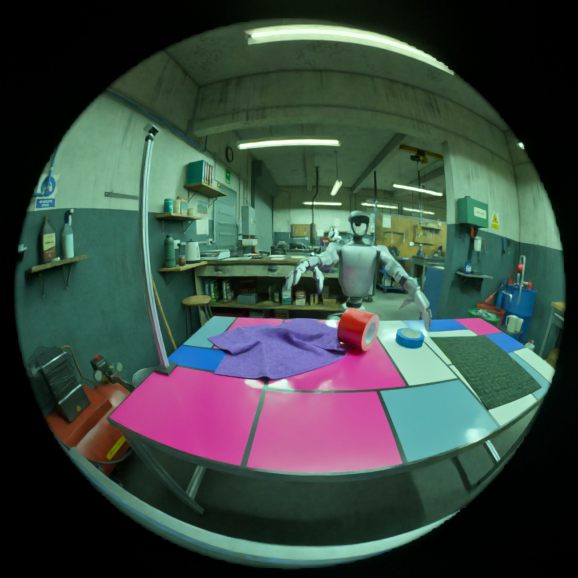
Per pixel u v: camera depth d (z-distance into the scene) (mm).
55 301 587
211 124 1611
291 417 407
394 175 4789
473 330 751
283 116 1551
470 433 263
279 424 386
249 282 2500
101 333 939
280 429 372
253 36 430
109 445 495
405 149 2594
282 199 7094
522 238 1448
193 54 835
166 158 1401
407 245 4578
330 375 558
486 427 255
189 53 798
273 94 1474
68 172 510
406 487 624
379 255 1075
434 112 1304
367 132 2732
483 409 311
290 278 729
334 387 505
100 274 937
